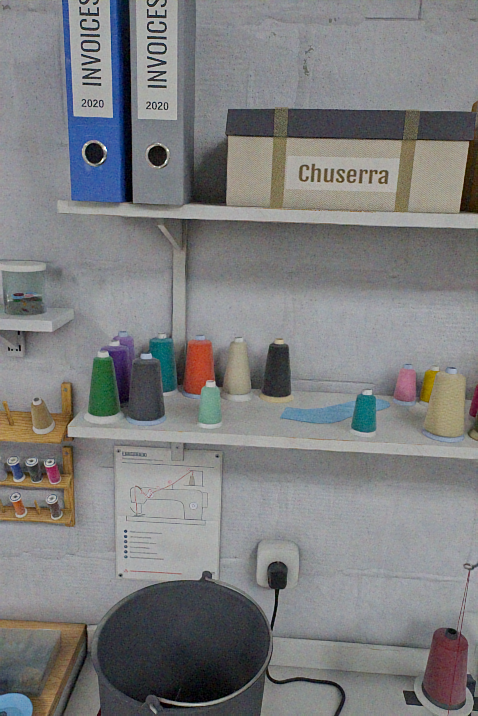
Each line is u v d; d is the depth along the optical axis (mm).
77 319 1139
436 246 1068
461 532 1213
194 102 979
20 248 1109
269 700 1213
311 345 1128
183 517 1233
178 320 1114
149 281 1112
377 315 1106
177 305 1107
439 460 1174
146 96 786
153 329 1136
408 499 1200
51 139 1054
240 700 905
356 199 832
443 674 902
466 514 1202
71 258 1108
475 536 1212
